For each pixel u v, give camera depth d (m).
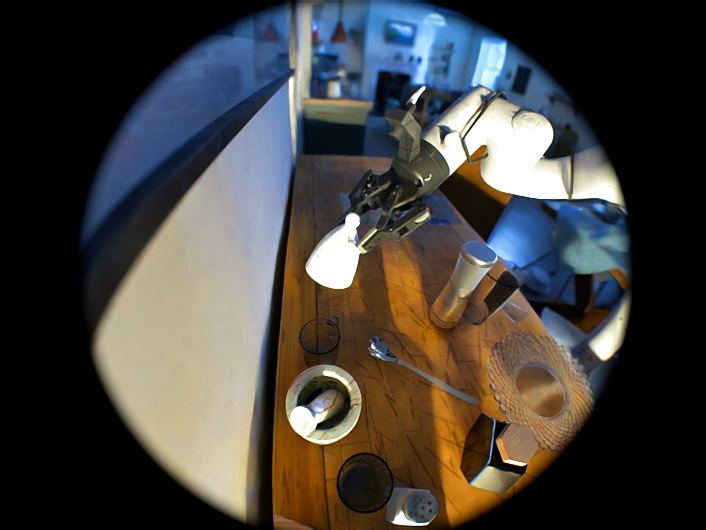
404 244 0.728
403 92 4.010
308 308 0.539
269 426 0.448
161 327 0.151
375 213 0.856
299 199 0.887
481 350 0.494
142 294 0.134
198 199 0.213
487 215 1.644
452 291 0.466
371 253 0.683
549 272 1.939
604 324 0.550
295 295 0.560
